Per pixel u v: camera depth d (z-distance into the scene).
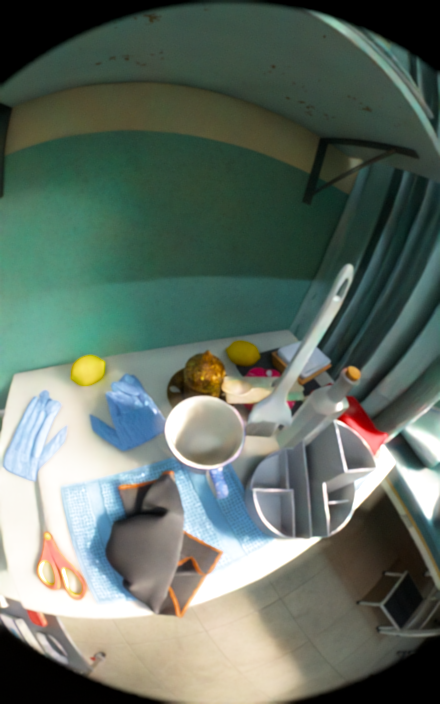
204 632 0.351
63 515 0.171
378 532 0.778
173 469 0.267
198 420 0.289
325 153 0.254
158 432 0.301
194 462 0.274
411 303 0.287
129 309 0.354
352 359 0.520
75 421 0.280
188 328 0.448
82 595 0.091
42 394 0.283
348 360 0.520
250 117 0.185
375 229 0.343
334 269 0.483
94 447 0.260
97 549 0.154
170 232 0.291
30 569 0.083
